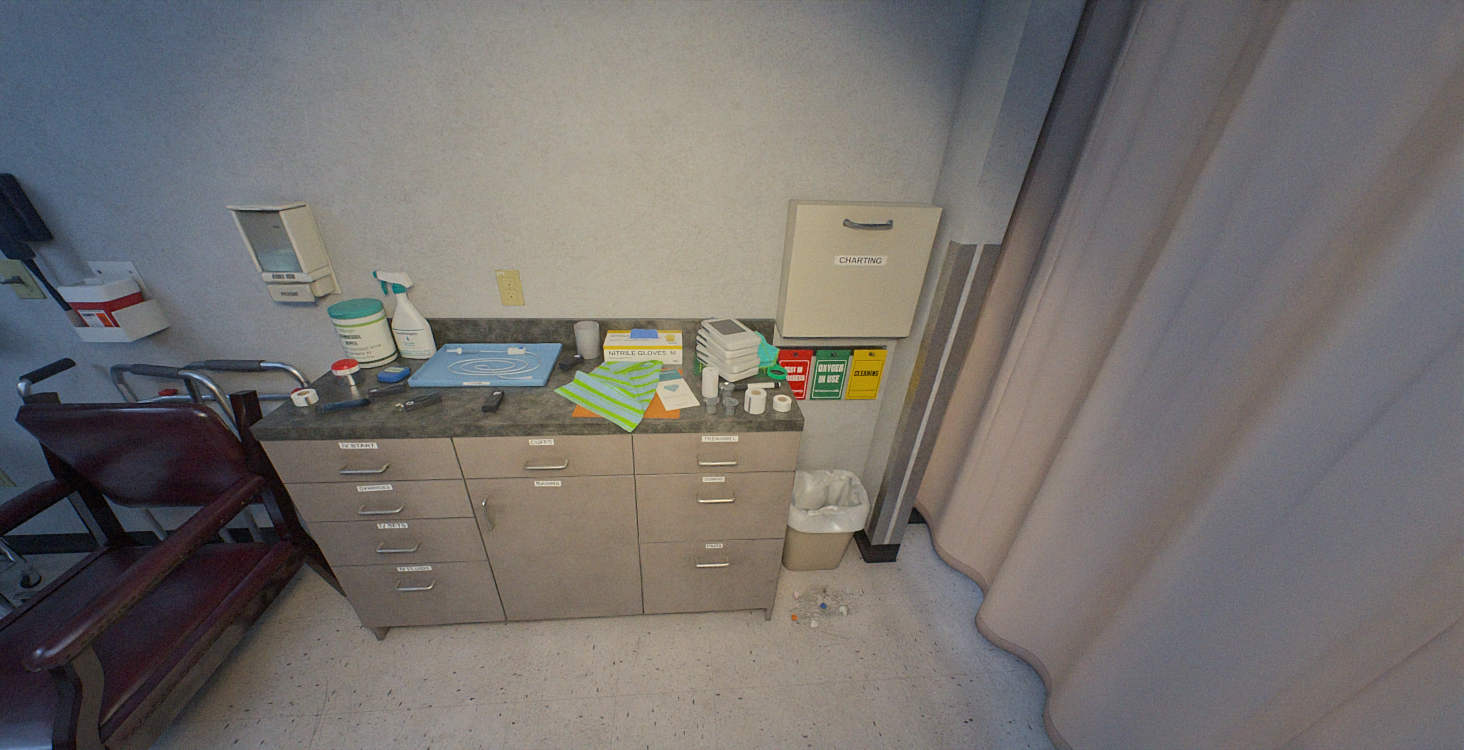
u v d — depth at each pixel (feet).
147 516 5.218
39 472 5.315
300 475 3.806
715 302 4.899
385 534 4.197
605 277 4.679
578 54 3.755
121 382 4.630
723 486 4.211
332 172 4.041
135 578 3.274
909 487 5.552
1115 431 9.146
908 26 3.826
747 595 5.024
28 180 3.904
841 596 5.706
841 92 4.026
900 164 4.354
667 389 4.229
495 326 4.785
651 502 4.243
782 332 4.743
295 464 3.749
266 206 3.824
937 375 4.785
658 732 4.366
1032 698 4.736
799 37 3.808
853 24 3.792
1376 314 5.151
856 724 4.478
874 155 4.298
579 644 5.078
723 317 4.990
